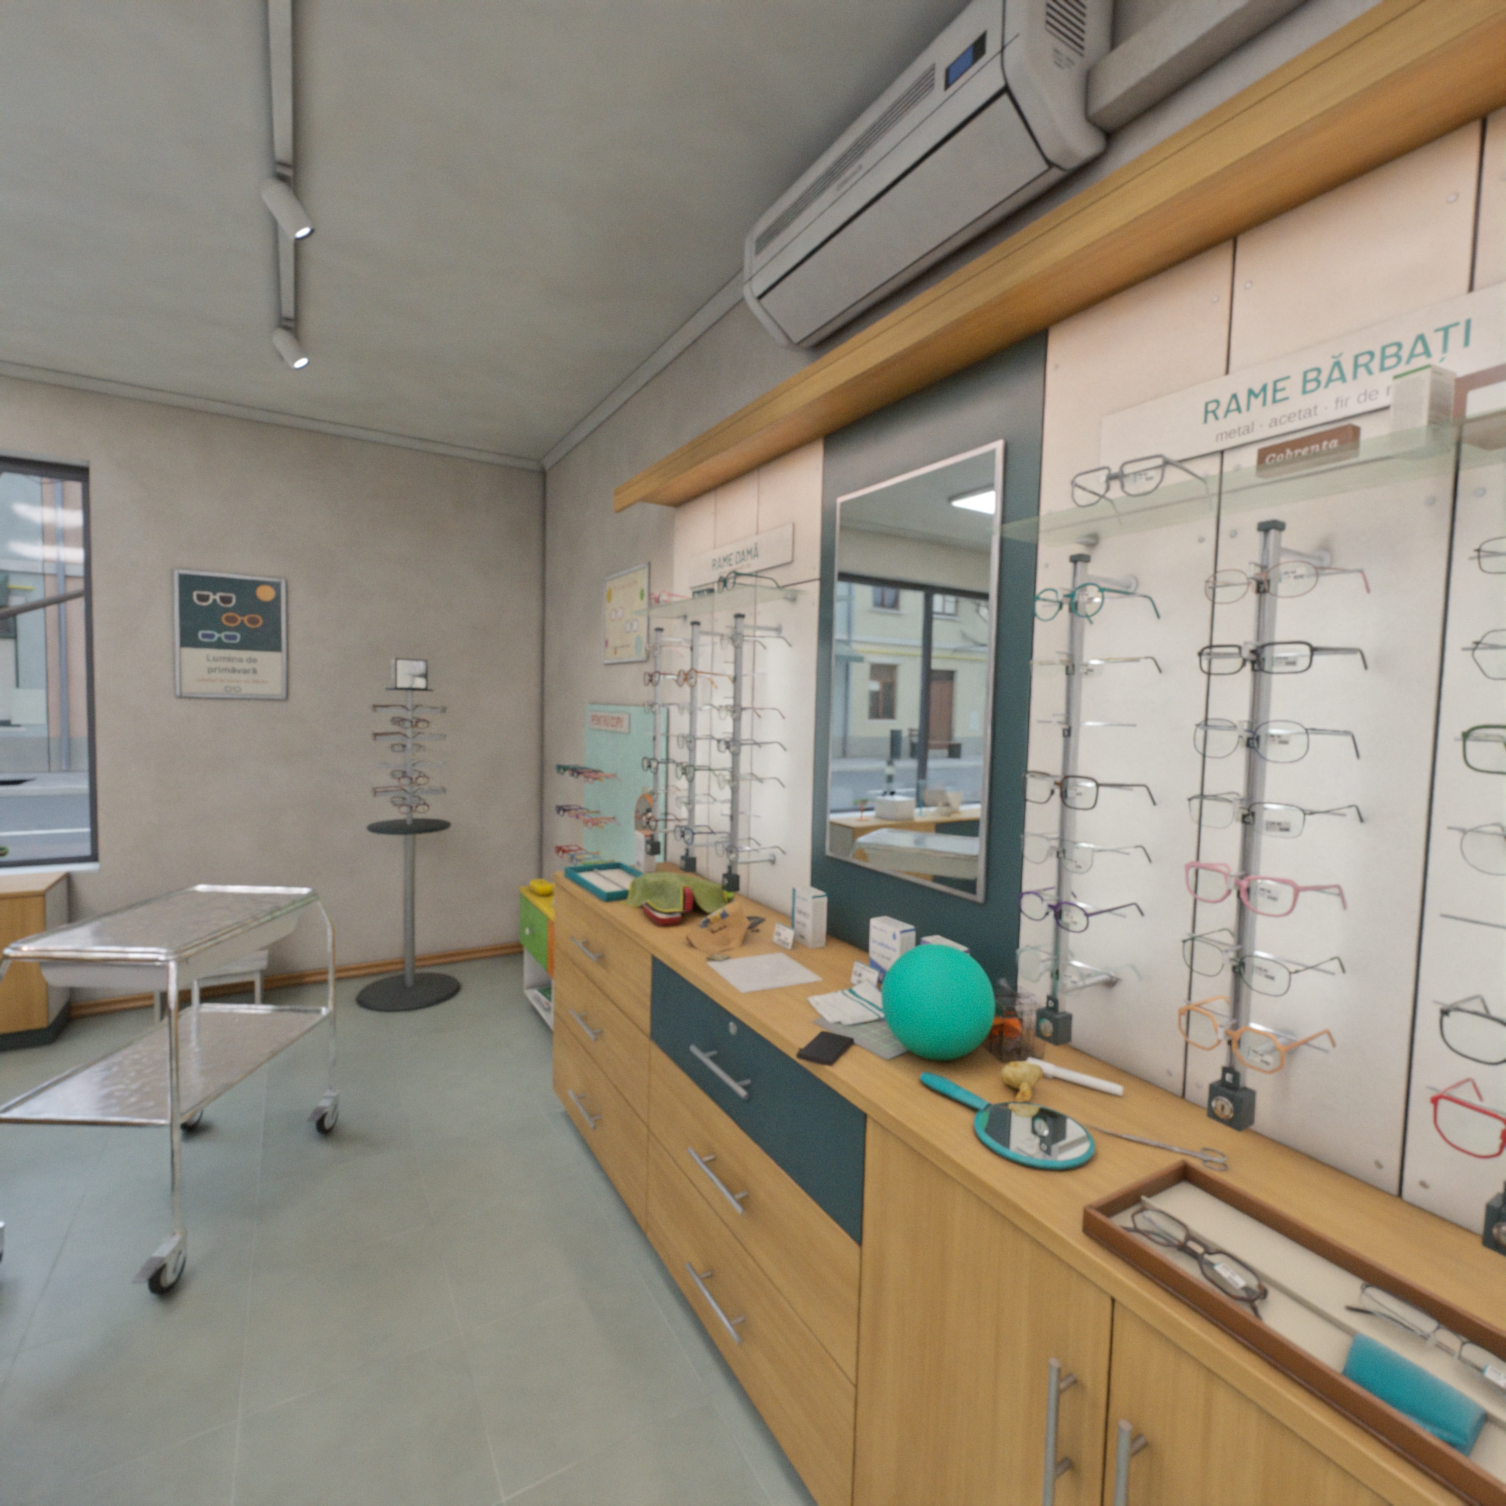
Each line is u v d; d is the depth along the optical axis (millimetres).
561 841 3853
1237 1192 866
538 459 3963
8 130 1703
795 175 1781
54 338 2723
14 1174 2154
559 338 2621
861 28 1389
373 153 1745
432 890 3890
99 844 3196
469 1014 3315
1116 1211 851
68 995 3142
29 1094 1857
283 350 2473
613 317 2466
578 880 2313
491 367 2867
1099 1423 797
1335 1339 690
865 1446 1130
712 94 1549
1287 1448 645
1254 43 1049
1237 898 931
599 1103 2128
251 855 3477
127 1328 1648
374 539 3653
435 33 1424
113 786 3208
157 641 3253
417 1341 1635
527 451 3838
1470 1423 587
